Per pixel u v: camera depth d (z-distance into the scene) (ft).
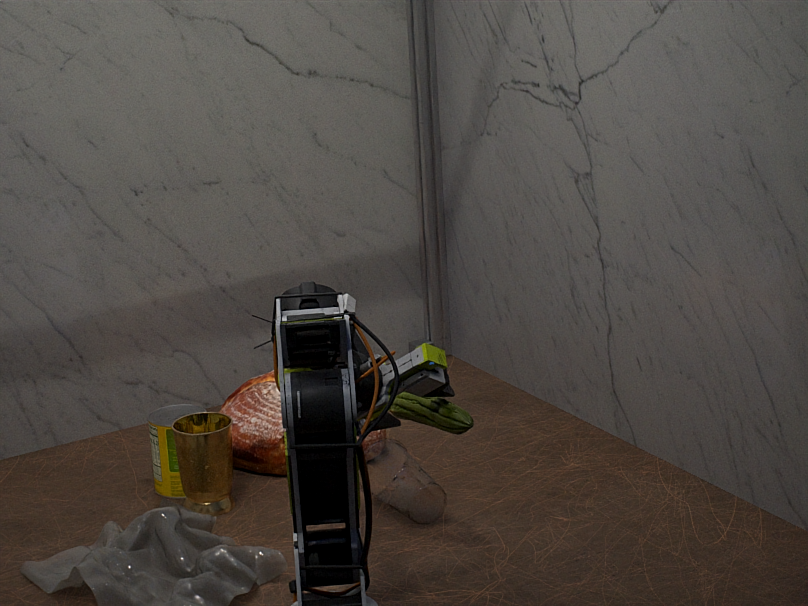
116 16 8.678
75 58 8.622
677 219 7.983
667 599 7.130
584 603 7.137
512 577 7.376
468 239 9.487
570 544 7.625
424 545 7.694
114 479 8.531
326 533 6.443
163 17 8.792
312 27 9.180
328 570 6.392
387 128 9.498
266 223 9.270
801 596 7.095
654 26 7.883
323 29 9.211
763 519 7.746
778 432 7.663
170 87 8.879
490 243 9.313
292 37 9.138
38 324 8.792
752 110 7.444
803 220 7.302
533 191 8.897
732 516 7.790
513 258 9.155
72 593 7.467
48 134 8.631
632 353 8.441
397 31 9.415
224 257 9.195
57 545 7.899
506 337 9.342
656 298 8.212
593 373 8.737
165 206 8.988
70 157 8.705
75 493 8.407
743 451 7.881
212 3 8.898
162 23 8.795
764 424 7.730
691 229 7.913
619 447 8.546
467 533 7.778
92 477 8.568
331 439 6.104
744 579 7.251
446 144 9.506
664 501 7.967
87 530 8.024
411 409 7.199
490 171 9.193
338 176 9.415
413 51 9.441
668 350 8.205
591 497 8.047
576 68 8.419
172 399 9.211
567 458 8.460
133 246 8.948
